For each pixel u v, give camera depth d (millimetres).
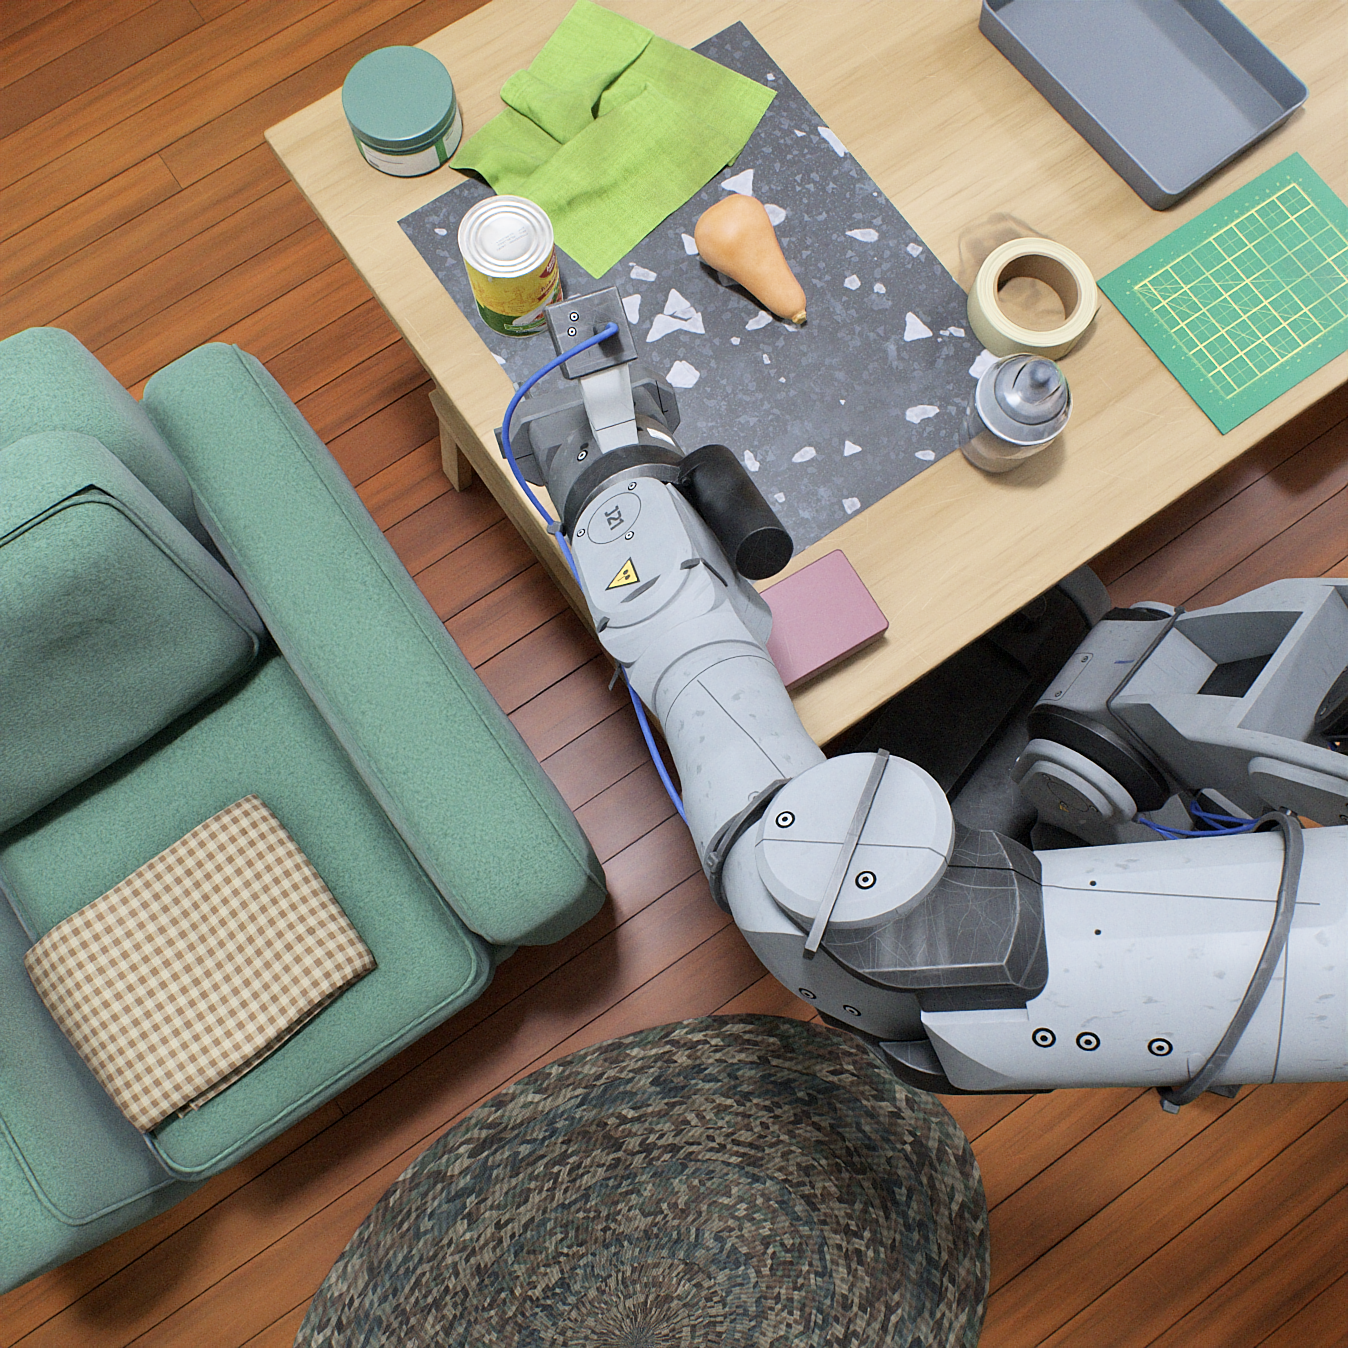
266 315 1904
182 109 1982
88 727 1197
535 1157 1640
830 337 1091
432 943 1286
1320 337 1091
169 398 1231
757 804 530
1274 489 1849
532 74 1146
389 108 1076
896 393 1080
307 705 1355
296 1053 1265
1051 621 1584
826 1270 1611
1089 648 1139
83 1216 1122
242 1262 1615
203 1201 1631
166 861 1254
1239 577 1819
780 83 1146
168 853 1257
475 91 1144
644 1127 1648
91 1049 1225
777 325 1093
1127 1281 1613
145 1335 1595
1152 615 1116
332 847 1302
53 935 1242
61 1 2025
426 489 1844
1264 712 891
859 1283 1607
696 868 1726
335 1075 1275
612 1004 1687
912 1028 523
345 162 1128
